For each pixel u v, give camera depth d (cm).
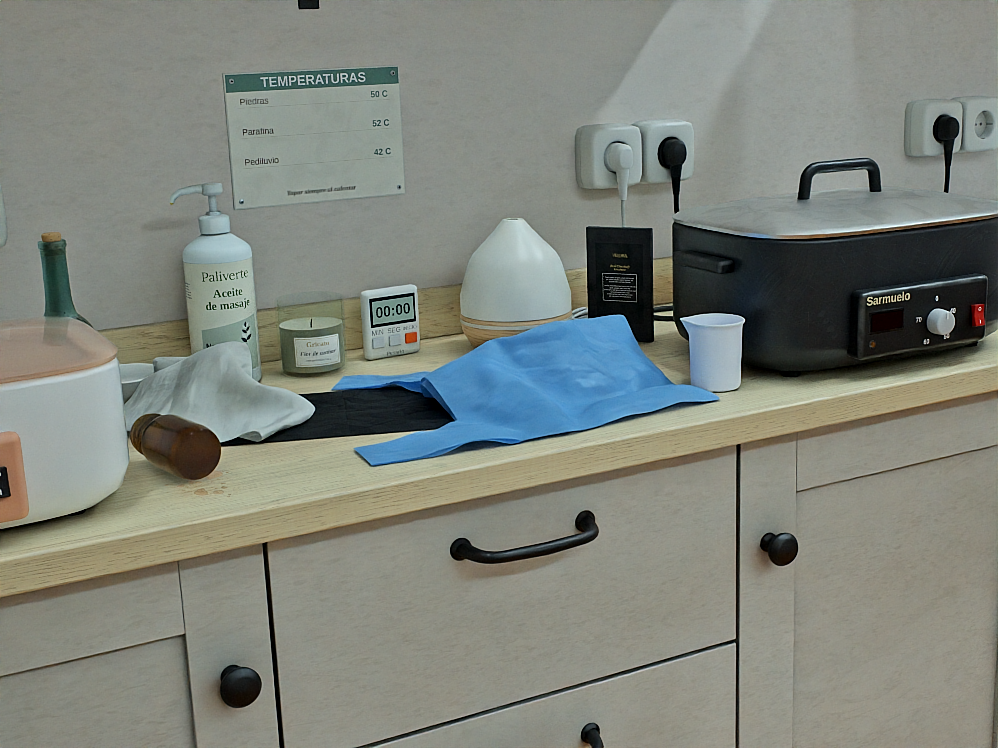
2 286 142.6
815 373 141.8
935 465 146.9
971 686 156.8
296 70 152.5
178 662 110.7
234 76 149.3
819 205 142.5
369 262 161.4
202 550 105.7
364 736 119.4
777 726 142.5
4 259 142.2
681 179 175.4
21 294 143.7
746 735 140.7
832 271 135.4
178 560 105.1
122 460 106.8
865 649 147.5
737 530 135.2
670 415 128.5
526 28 164.8
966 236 141.6
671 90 176.2
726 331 134.0
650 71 174.2
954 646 154.1
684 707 136.0
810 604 142.4
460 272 167.2
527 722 127.3
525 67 165.8
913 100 195.6
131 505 109.1
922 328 139.5
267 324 155.2
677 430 125.0
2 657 103.2
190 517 105.8
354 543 115.2
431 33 159.3
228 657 111.8
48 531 104.0
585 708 130.2
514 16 163.8
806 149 188.4
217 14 147.4
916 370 141.4
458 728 123.8
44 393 100.9
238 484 113.3
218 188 142.2
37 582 100.2
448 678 122.3
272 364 155.1
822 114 188.4
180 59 146.5
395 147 159.7
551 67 167.5
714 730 138.5
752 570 136.6
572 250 174.1
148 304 150.1
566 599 126.6
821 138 189.2
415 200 162.5
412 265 164.0
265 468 117.3
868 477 142.6
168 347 150.4
